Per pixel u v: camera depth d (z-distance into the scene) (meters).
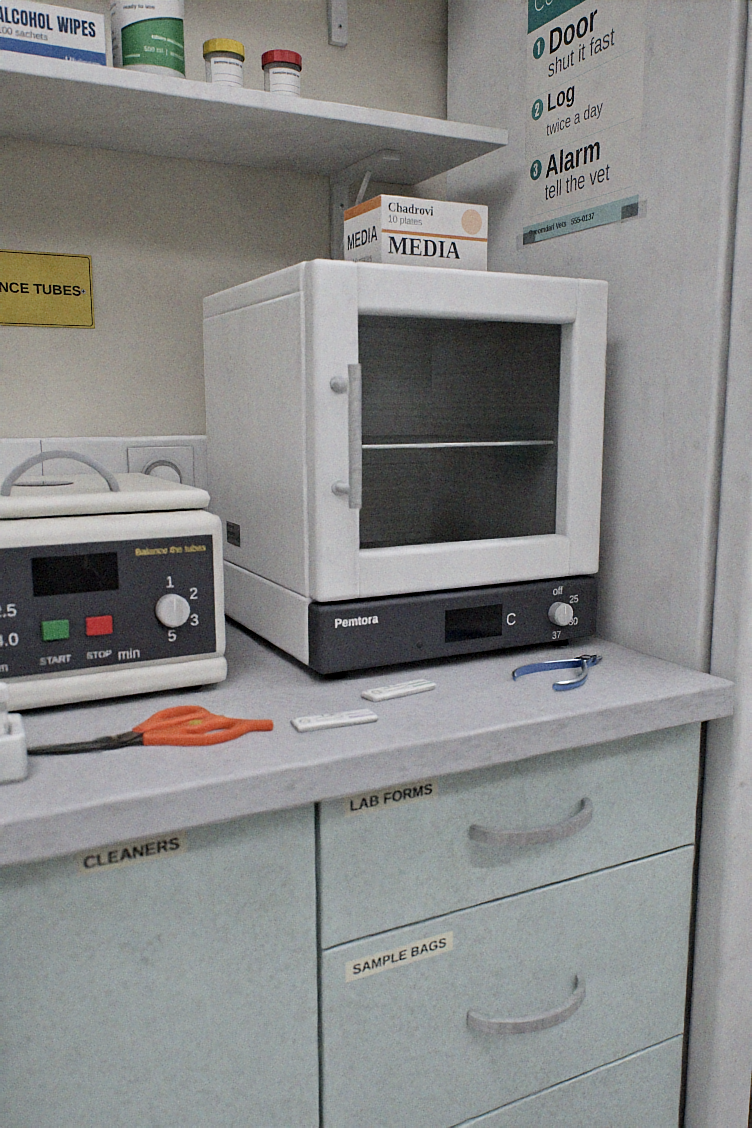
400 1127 0.853
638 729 0.864
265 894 0.754
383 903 0.808
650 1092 1.003
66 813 0.632
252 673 0.948
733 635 0.935
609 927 0.938
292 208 1.277
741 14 0.879
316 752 0.730
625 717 0.854
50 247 1.145
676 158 0.953
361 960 0.806
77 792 0.656
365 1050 0.822
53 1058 0.693
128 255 1.188
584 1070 0.951
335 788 0.725
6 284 1.127
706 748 0.980
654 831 0.947
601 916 0.930
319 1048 0.812
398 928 0.824
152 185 1.189
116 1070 0.717
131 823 0.654
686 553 0.983
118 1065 0.718
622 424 1.055
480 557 0.960
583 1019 0.940
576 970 0.926
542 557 0.997
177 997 0.732
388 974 0.822
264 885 0.752
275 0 1.225
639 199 1.004
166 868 0.712
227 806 0.686
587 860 0.911
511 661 0.990
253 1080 0.774
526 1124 0.925
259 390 0.983
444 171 1.268
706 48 0.909
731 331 0.909
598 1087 0.965
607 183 1.045
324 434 0.862
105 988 0.704
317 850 0.779
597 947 0.934
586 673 0.915
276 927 0.763
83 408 1.190
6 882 0.658
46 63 0.899
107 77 0.925
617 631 1.089
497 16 1.203
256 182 1.249
